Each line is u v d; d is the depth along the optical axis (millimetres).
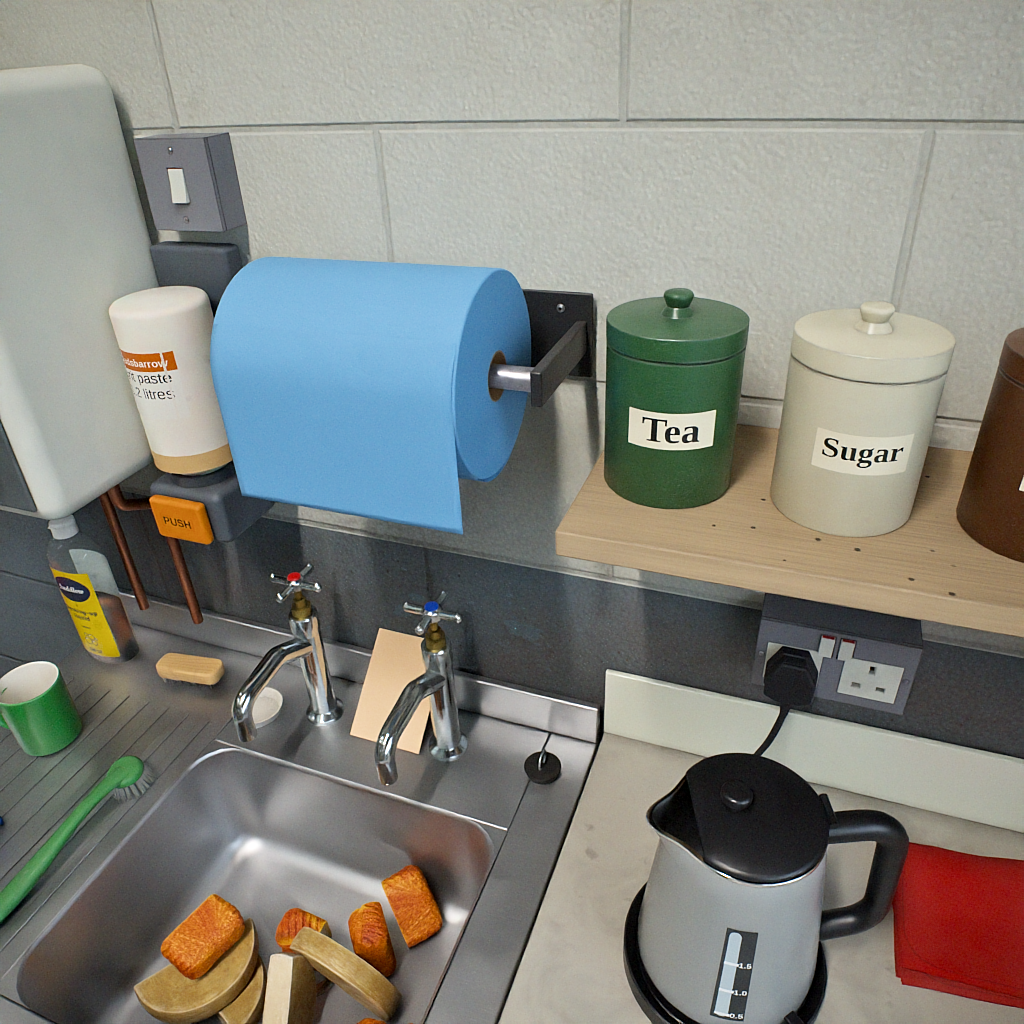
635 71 599
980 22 509
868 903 663
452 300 575
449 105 662
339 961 816
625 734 951
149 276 827
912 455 515
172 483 857
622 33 588
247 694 862
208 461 824
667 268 667
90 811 879
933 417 511
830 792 872
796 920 584
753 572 527
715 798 612
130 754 990
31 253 696
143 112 771
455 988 729
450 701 924
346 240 763
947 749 794
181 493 846
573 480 810
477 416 615
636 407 555
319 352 598
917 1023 663
